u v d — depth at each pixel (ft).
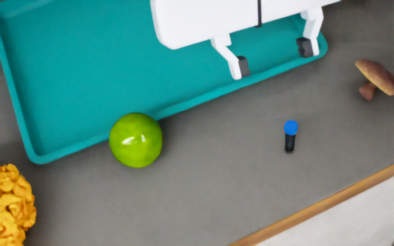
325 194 2.067
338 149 2.148
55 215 2.125
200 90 2.319
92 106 2.330
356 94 2.256
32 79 2.425
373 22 2.419
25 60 2.479
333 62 2.339
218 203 2.090
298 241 2.737
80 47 2.483
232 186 2.117
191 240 2.032
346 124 2.196
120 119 2.073
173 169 2.173
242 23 1.876
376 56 2.334
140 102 2.318
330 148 2.154
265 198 2.082
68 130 2.286
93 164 2.214
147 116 2.084
